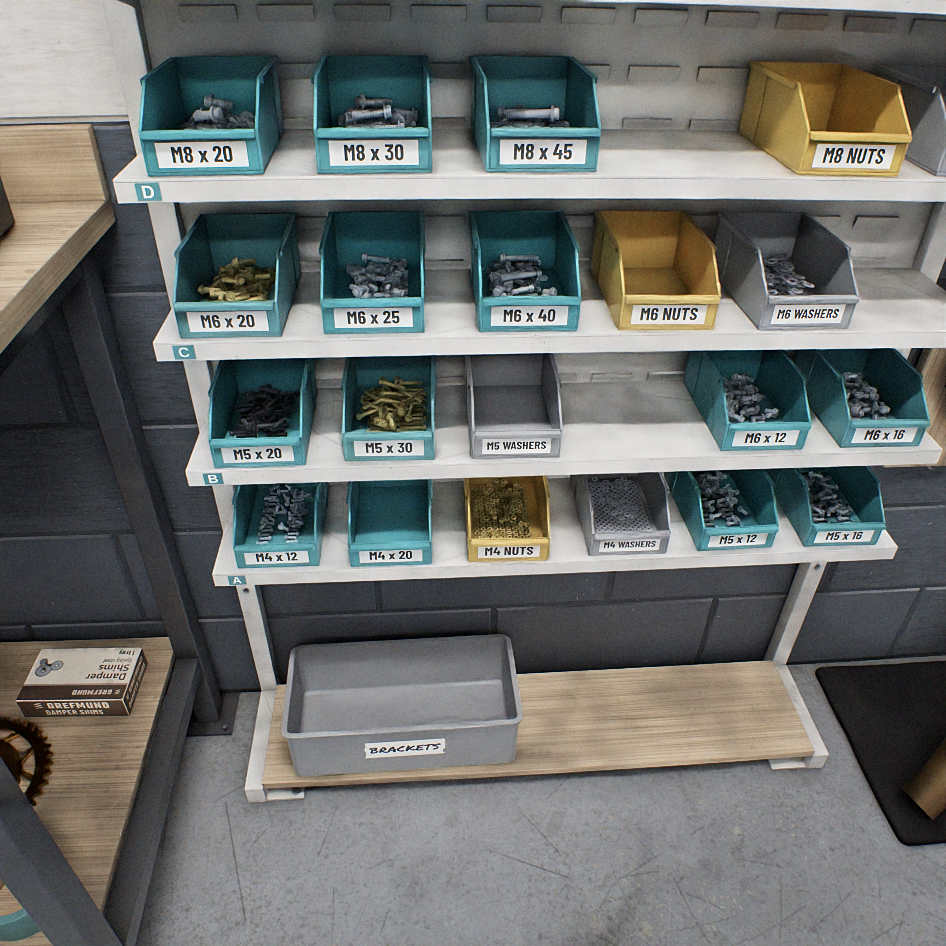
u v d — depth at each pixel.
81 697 1.133
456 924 1.115
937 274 0.986
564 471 0.925
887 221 0.952
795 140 0.735
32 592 1.251
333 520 1.071
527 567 1.017
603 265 0.884
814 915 1.130
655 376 1.064
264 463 0.890
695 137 0.842
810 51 0.831
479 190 0.717
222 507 1.130
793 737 1.309
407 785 1.292
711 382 0.958
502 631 1.390
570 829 1.235
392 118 0.760
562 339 0.818
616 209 0.924
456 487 1.135
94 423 1.072
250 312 0.779
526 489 1.128
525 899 1.146
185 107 0.804
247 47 0.791
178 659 1.264
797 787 1.299
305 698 1.352
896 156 0.730
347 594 1.305
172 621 1.214
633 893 1.155
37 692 1.138
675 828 1.239
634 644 1.439
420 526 1.059
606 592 1.353
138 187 0.691
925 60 0.844
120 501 1.152
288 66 0.801
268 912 1.122
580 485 1.070
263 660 1.339
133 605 1.284
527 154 0.707
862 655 1.515
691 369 1.029
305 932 1.101
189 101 0.801
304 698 1.351
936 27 0.820
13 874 0.711
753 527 1.015
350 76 0.799
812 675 1.489
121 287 0.957
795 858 1.200
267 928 1.104
